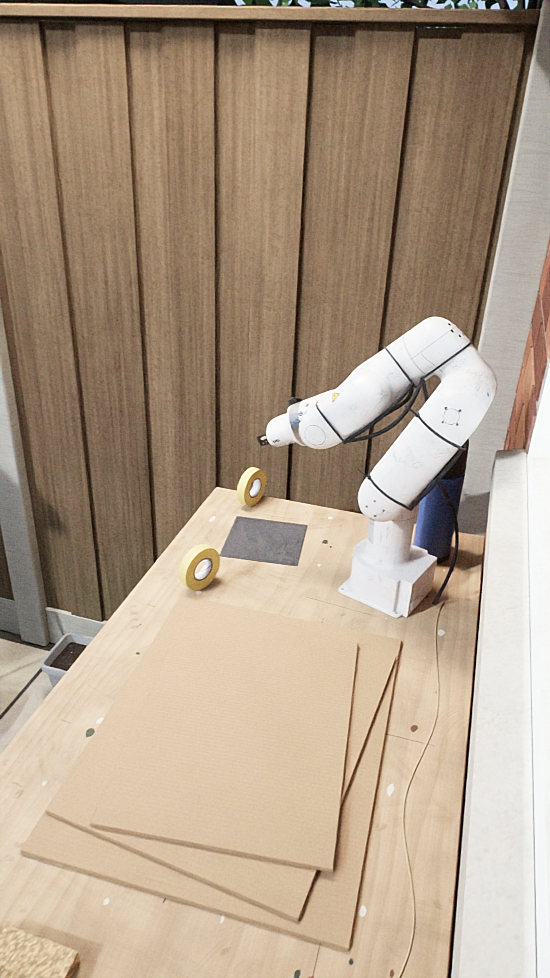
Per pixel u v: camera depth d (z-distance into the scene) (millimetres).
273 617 1233
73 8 1443
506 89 1303
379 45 1330
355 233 1499
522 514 925
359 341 1605
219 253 1618
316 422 1138
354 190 1460
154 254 1666
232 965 742
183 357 1757
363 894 814
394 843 872
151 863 829
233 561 1389
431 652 1180
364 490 1110
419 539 1400
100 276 1722
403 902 808
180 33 1421
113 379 1848
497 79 1300
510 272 1419
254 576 1348
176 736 978
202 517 1530
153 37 1449
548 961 436
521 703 630
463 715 1060
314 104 1418
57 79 1545
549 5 1207
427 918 793
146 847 839
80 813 875
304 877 815
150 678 1083
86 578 2218
